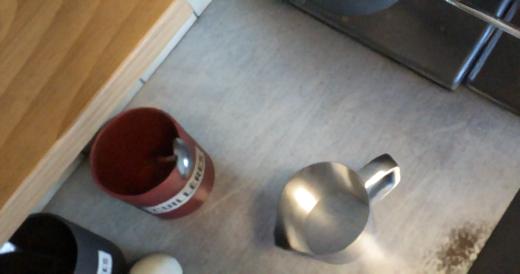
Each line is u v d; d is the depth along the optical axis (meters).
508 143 0.831
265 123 0.858
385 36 0.867
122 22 0.474
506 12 0.891
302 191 0.760
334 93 0.870
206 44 0.909
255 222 0.807
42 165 0.435
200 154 0.784
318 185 0.777
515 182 0.811
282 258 0.788
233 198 0.821
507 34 0.887
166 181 0.716
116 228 0.813
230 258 0.791
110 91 0.460
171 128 0.798
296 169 0.831
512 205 0.795
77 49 0.467
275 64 0.892
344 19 0.880
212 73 0.891
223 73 0.890
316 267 0.782
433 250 0.783
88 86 0.455
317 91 0.873
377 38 0.867
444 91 0.864
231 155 0.843
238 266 0.787
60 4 0.482
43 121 0.446
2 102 0.453
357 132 0.847
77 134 0.451
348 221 0.797
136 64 0.471
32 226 0.727
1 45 0.471
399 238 0.791
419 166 0.825
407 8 0.882
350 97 0.867
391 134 0.844
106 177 0.749
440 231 0.792
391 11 0.882
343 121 0.854
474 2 0.881
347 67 0.884
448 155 0.829
